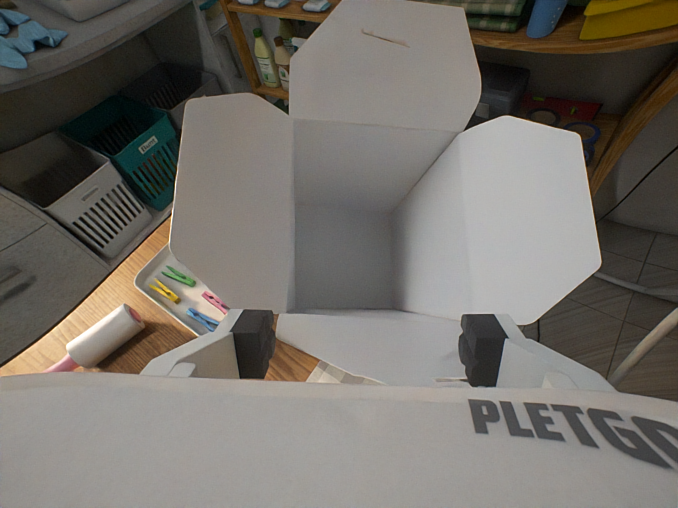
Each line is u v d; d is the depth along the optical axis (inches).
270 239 6.28
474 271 7.06
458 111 7.52
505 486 2.13
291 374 20.26
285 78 64.89
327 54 6.43
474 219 7.25
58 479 2.31
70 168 77.14
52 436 2.59
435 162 8.62
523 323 6.32
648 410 2.70
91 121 74.33
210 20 71.77
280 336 5.26
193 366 3.72
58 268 61.31
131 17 55.77
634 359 40.94
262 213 6.24
